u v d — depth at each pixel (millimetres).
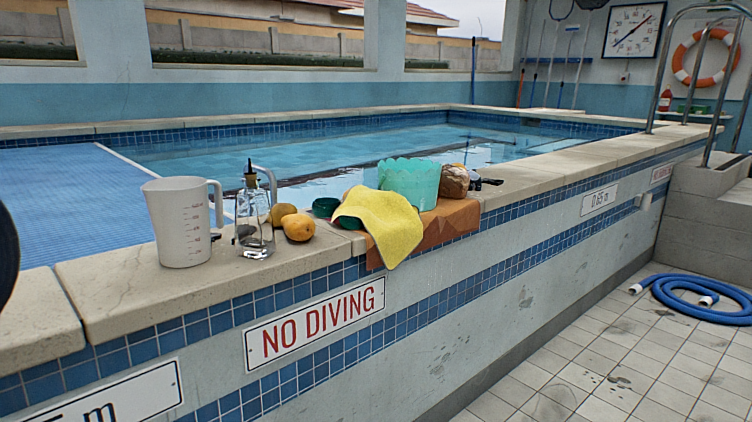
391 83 4821
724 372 1964
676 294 2644
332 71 4266
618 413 1712
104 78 3029
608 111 5697
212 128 3355
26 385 691
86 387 754
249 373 980
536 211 1741
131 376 798
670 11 5022
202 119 3308
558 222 1908
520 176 1733
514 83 6456
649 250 3016
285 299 994
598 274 2434
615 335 2218
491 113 4762
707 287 2707
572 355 2054
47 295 783
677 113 4975
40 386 704
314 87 4172
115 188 1808
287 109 4034
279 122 3727
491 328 1721
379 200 1198
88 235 1314
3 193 1708
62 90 2891
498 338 1784
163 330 819
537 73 6276
